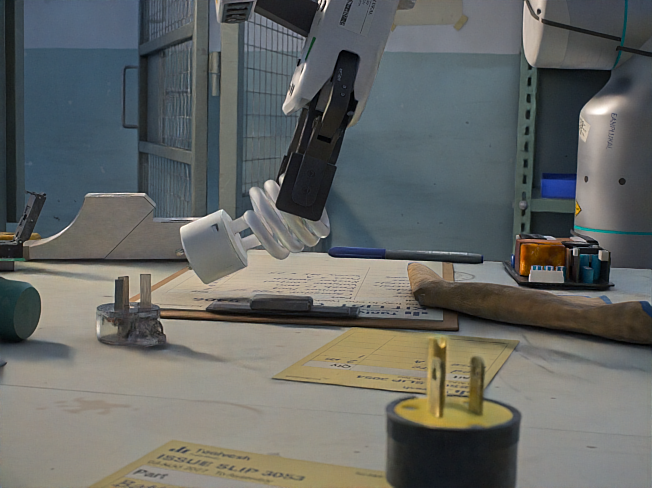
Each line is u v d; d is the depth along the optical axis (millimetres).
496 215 2994
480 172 2991
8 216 1280
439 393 302
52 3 3203
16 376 535
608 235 1221
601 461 422
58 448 422
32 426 450
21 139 1280
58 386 518
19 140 1275
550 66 1242
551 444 443
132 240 964
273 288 807
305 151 718
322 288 813
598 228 1229
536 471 408
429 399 308
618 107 1205
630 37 1194
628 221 1210
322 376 548
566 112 2925
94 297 773
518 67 2939
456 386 534
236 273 881
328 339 645
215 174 3152
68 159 3244
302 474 396
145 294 624
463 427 292
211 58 2187
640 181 1203
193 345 619
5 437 434
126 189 3215
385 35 716
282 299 692
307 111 780
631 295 842
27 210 915
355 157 3060
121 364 567
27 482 382
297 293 787
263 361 582
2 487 376
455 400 322
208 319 695
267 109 3099
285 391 519
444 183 3015
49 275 873
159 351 601
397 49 3003
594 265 885
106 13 3171
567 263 887
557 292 849
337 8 709
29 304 615
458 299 719
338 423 466
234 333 656
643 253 1212
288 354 601
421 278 757
